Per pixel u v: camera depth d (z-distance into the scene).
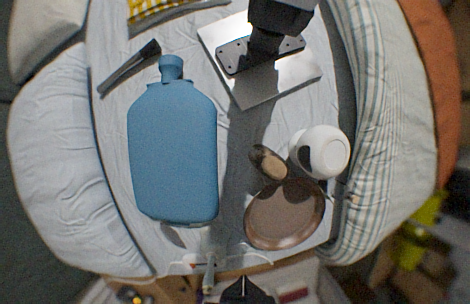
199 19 0.228
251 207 0.271
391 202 0.206
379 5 0.163
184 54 0.238
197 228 0.283
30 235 0.160
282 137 0.265
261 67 0.235
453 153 0.201
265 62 0.234
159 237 0.285
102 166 0.261
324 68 0.248
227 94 0.253
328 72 0.250
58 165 0.151
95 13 0.206
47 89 0.136
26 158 0.121
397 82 0.187
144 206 0.222
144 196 0.218
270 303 0.085
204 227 0.275
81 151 0.189
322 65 0.248
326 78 0.251
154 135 0.204
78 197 0.169
